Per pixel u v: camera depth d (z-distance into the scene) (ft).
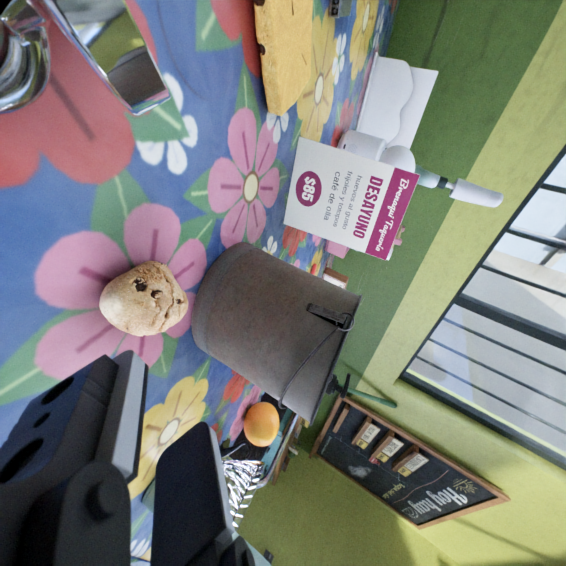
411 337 3.222
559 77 1.657
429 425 3.897
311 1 0.657
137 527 0.916
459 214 2.276
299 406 0.681
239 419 1.629
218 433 1.350
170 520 0.234
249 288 0.712
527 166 1.918
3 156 0.308
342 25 0.990
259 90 0.673
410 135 1.626
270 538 5.472
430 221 2.420
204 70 0.504
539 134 1.813
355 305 0.690
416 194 2.361
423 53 1.879
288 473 6.402
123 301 0.443
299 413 0.716
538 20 1.586
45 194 0.351
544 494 3.478
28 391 0.422
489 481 3.876
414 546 5.793
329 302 0.689
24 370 0.406
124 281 0.448
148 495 0.862
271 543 5.419
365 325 3.497
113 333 0.524
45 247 0.372
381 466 5.100
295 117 0.901
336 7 0.843
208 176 0.613
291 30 0.619
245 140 0.693
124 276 0.455
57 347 0.436
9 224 0.332
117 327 0.482
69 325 0.440
